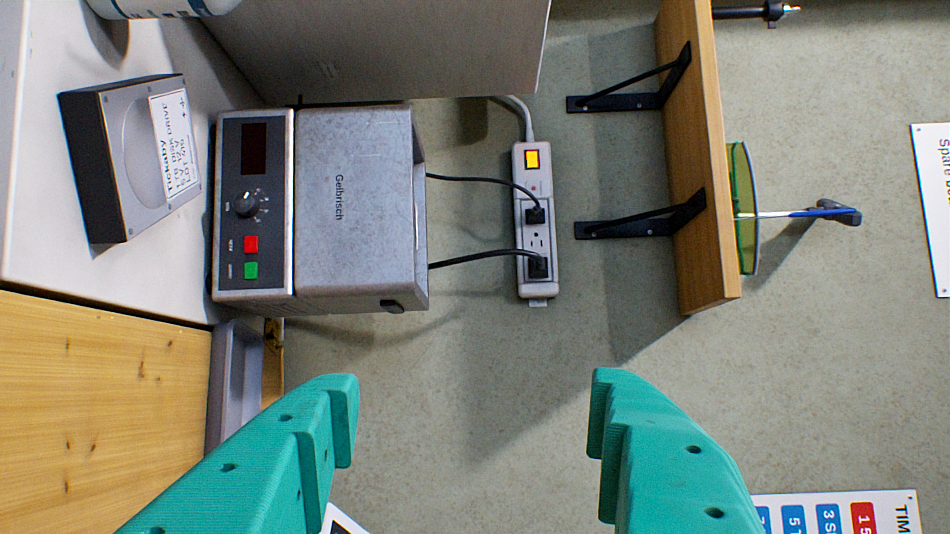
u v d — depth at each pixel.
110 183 0.483
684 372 0.962
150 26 0.606
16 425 0.414
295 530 0.079
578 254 0.994
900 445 0.940
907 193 1.001
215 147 0.742
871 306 0.974
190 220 0.671
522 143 0.990
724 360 0.964
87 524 0.482
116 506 0.519
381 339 0.978
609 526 0.929
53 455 0.447
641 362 0.966
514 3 0.703
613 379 0.093
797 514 0.924
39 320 0.439
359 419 0.959
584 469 0.942
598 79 1.040
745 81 1.035
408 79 0.865
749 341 0.968
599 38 1.051
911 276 0.980
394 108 0.721
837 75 1.034
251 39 0.754
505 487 0.940
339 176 0.708
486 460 0.946
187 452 0.644
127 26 0.566
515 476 0.942
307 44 0.769
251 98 0.867
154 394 0.585
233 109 0.802
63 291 0.466
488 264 0.994
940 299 0.973
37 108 0.446
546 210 0.971
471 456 0.948
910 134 1.016
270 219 0.701
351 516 0.937
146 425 0.569
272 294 0.689
